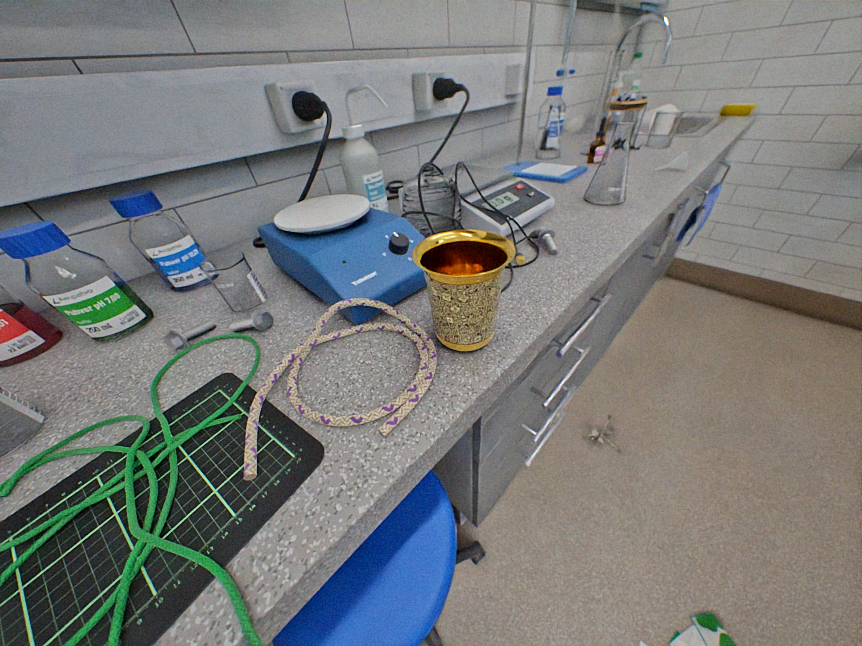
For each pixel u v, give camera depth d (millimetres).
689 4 1299
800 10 1125
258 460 234
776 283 1580
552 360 600
